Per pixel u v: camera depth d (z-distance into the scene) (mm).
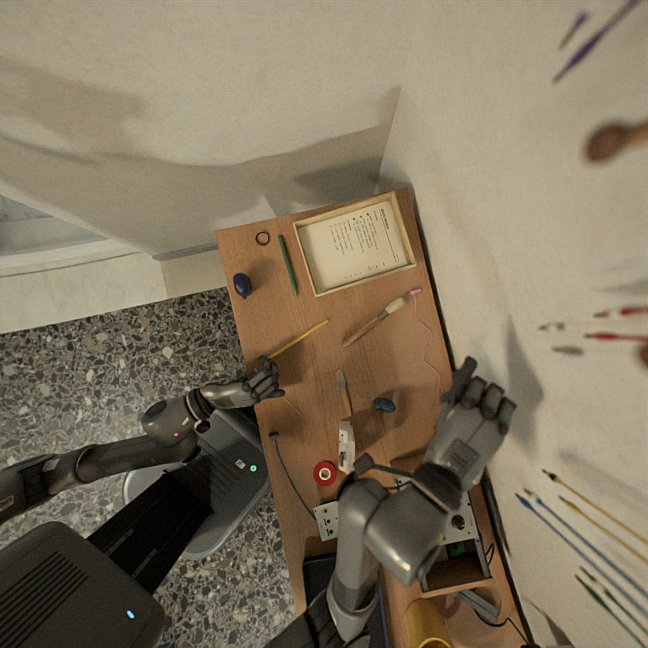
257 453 1346
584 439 447
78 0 541
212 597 1575
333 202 1406
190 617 1573
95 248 1555
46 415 1599
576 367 426
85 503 1587
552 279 430
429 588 774
